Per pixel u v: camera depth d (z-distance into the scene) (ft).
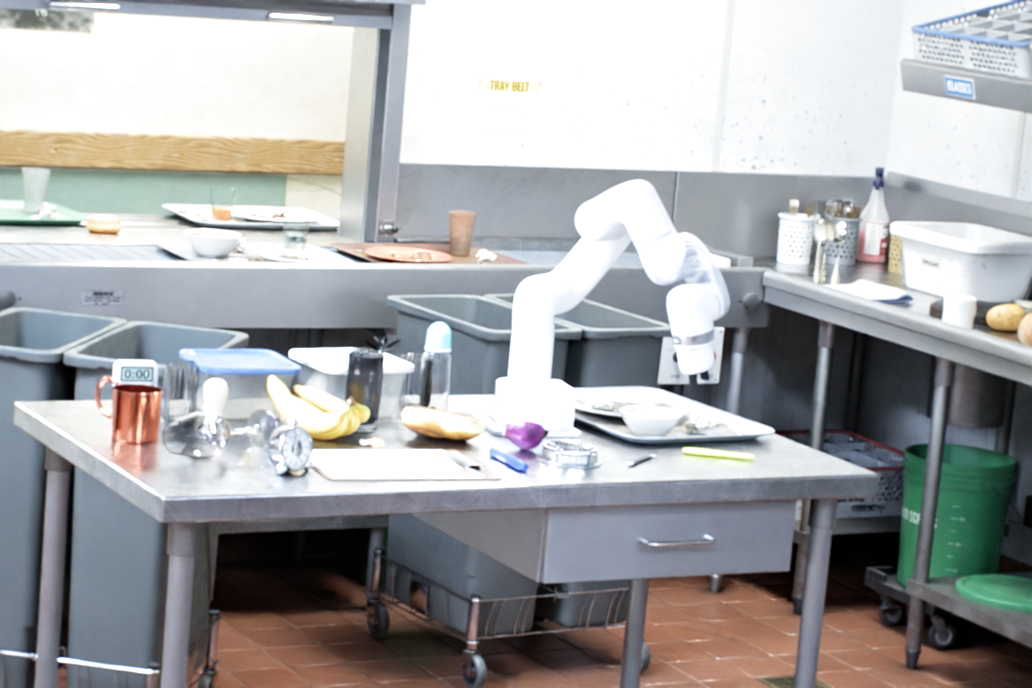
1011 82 23.285
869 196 27.747
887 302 24.746
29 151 29.884
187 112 30.756
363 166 25.230
